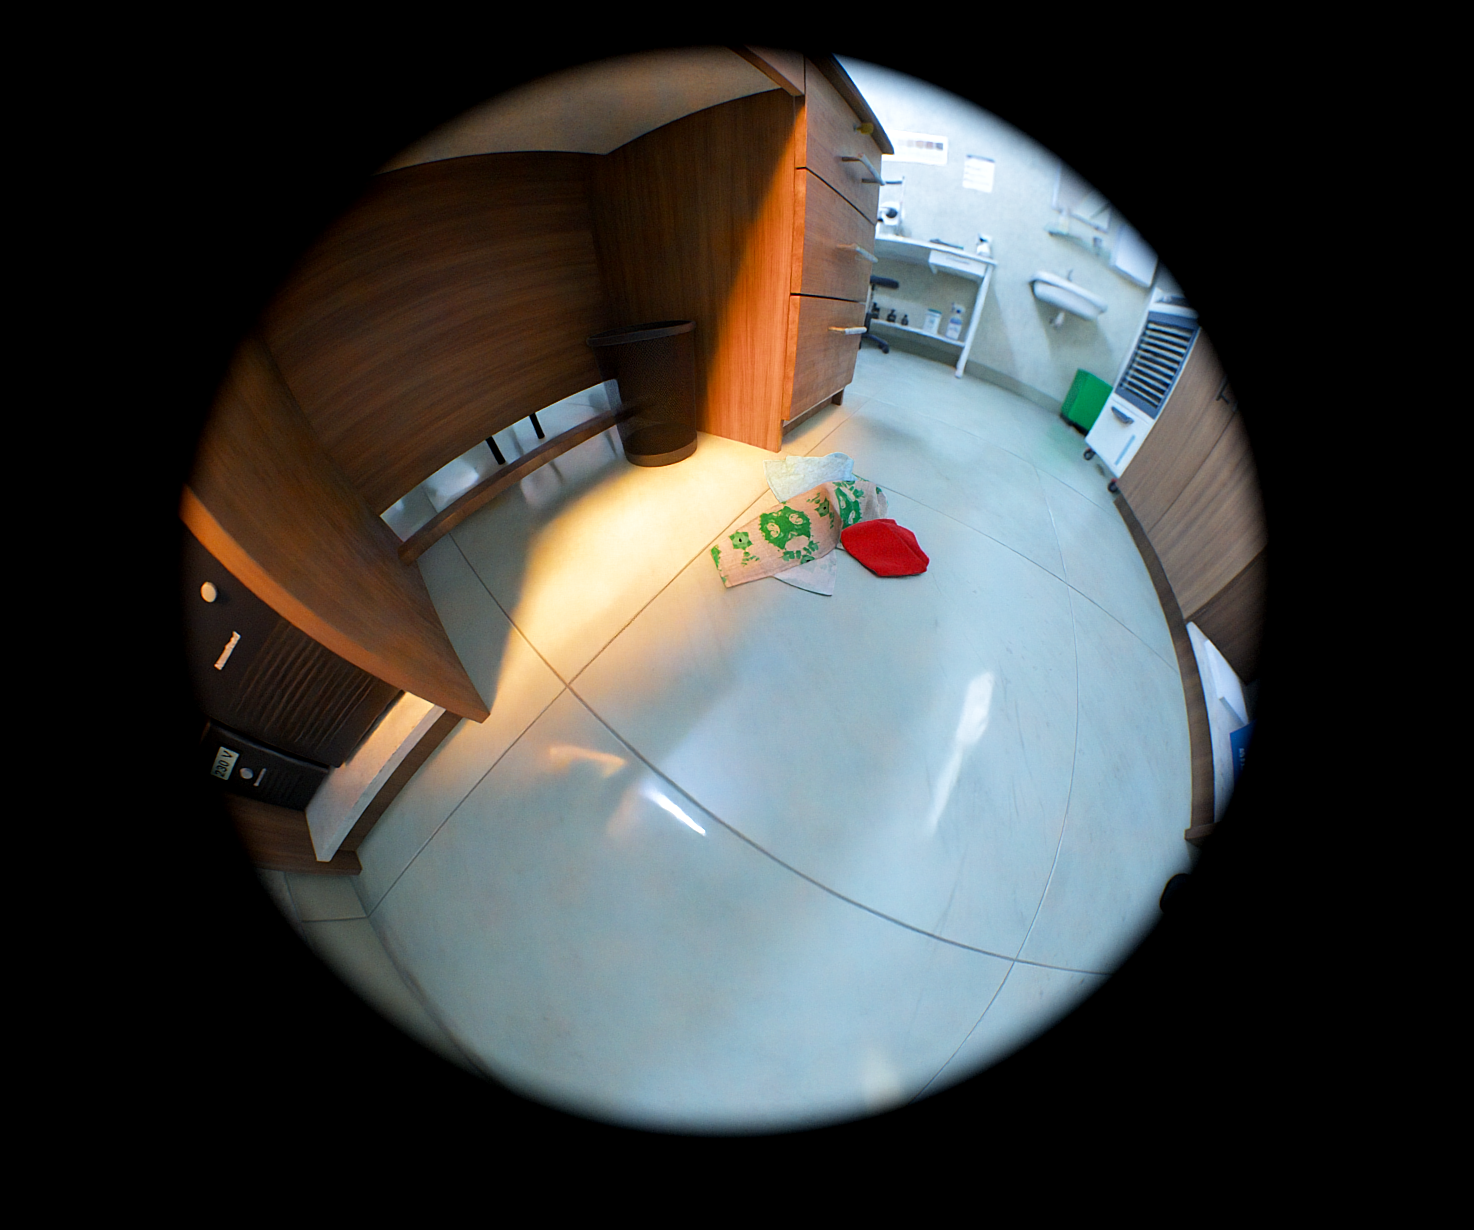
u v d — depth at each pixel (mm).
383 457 331
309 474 154
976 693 276
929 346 1570
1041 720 241
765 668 315
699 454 598
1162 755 145
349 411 238
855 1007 103
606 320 548
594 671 318
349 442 263
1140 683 226
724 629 346
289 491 107
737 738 272
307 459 156
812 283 339
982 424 796
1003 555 404
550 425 796
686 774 253
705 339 480
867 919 160
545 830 214
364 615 166
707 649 331
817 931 159
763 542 422
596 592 385
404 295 205
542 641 342
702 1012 112
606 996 117
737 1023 104
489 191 170
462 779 234
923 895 164
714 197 250
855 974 127
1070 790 183
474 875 174
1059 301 638
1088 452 733
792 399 489
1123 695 226
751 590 378
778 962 144
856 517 447
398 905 123
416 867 161
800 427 676
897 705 280
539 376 513
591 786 244
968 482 540
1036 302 847
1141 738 178
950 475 553
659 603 371
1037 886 131
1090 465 731
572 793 238
